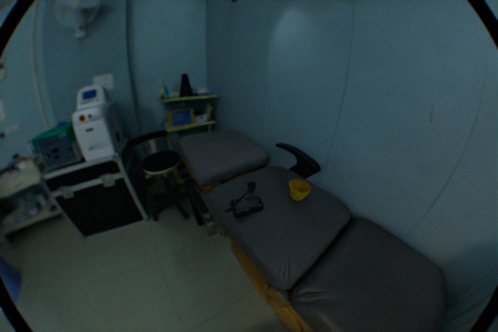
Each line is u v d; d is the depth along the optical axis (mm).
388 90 476
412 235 504
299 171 936
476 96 185
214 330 611
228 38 1211
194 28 1400
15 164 557
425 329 145
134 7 893
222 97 1623
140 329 518
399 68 404
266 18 816
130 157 1235
